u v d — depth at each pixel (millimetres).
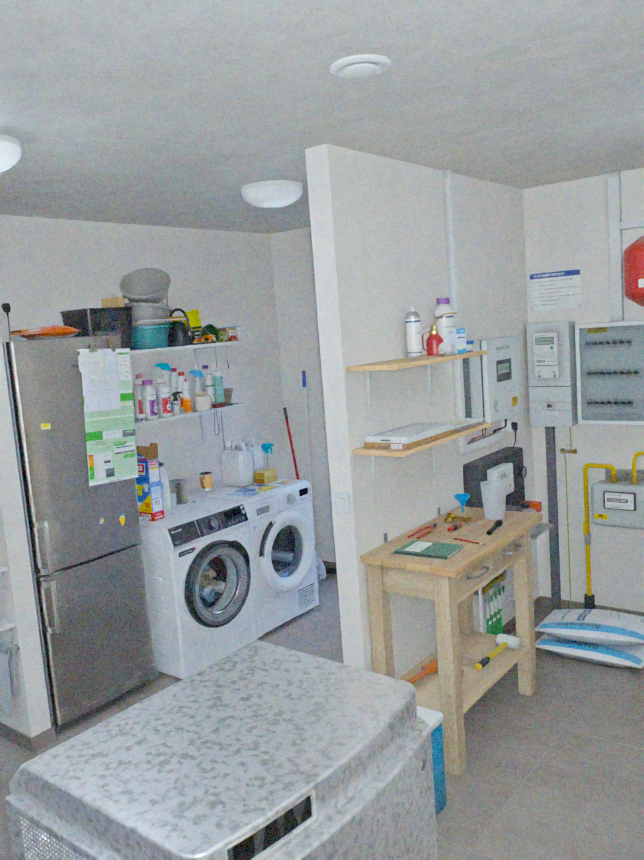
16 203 3675
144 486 4119
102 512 3730
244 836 1336
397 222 3349
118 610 3817
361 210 3128
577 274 4299
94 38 1749
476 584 3141
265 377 5601
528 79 2315
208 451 5157
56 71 1942
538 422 4455
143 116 2394
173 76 2046
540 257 4416
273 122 2579
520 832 2700
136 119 2421
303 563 4799
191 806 1408
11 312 4007
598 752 3146
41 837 1556
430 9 1730
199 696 1833
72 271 4294
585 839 2640
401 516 3421
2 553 3399
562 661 3976
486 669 3417
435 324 3441
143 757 1585
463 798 2914
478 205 3972
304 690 1823
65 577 3576
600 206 4173
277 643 4477
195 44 1832
